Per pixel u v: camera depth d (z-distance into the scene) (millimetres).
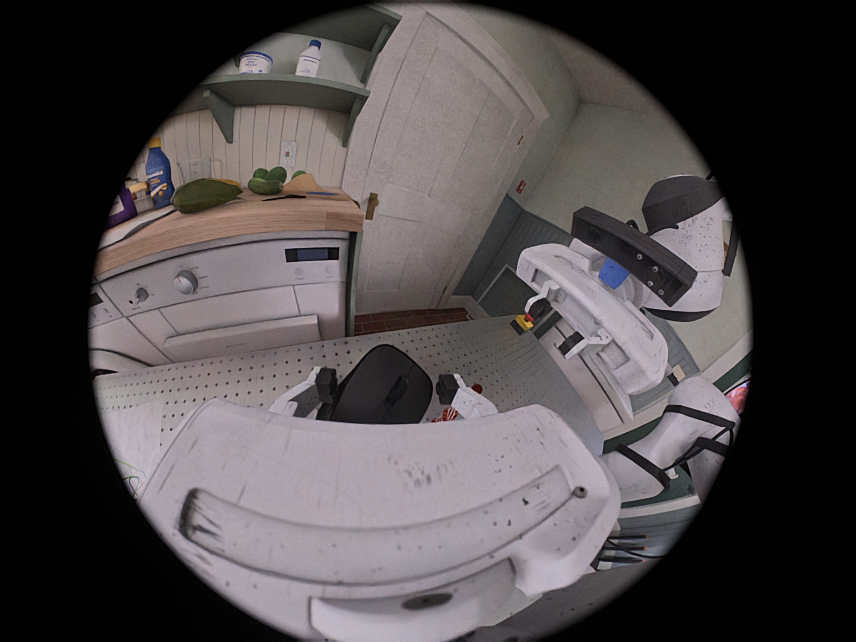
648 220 60
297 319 352
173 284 104
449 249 1258
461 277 1593
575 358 646
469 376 363
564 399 421
